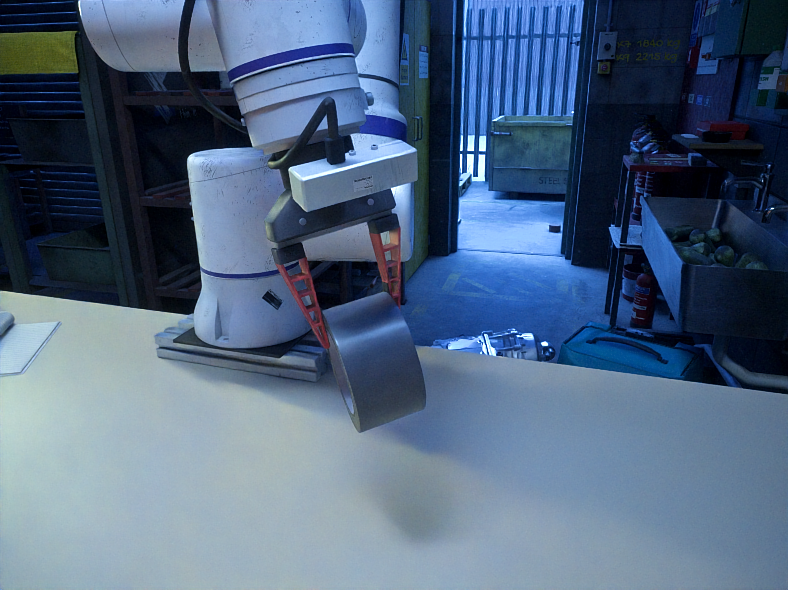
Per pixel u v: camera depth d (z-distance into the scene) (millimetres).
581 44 3966
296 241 470
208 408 810
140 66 559
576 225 4135
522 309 3425
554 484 652
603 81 3786
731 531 583
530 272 4079
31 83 4908
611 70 3753
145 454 711
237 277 864
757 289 1412
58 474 677
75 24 4609
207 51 535
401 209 813
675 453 704
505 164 6414
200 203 843
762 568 539
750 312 1440
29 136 2066
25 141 2080
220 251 854
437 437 739
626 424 763
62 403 827
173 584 527
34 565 550
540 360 2411
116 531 590
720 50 2271
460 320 3277
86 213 5197
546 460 693
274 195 826
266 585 525
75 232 2391
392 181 414
